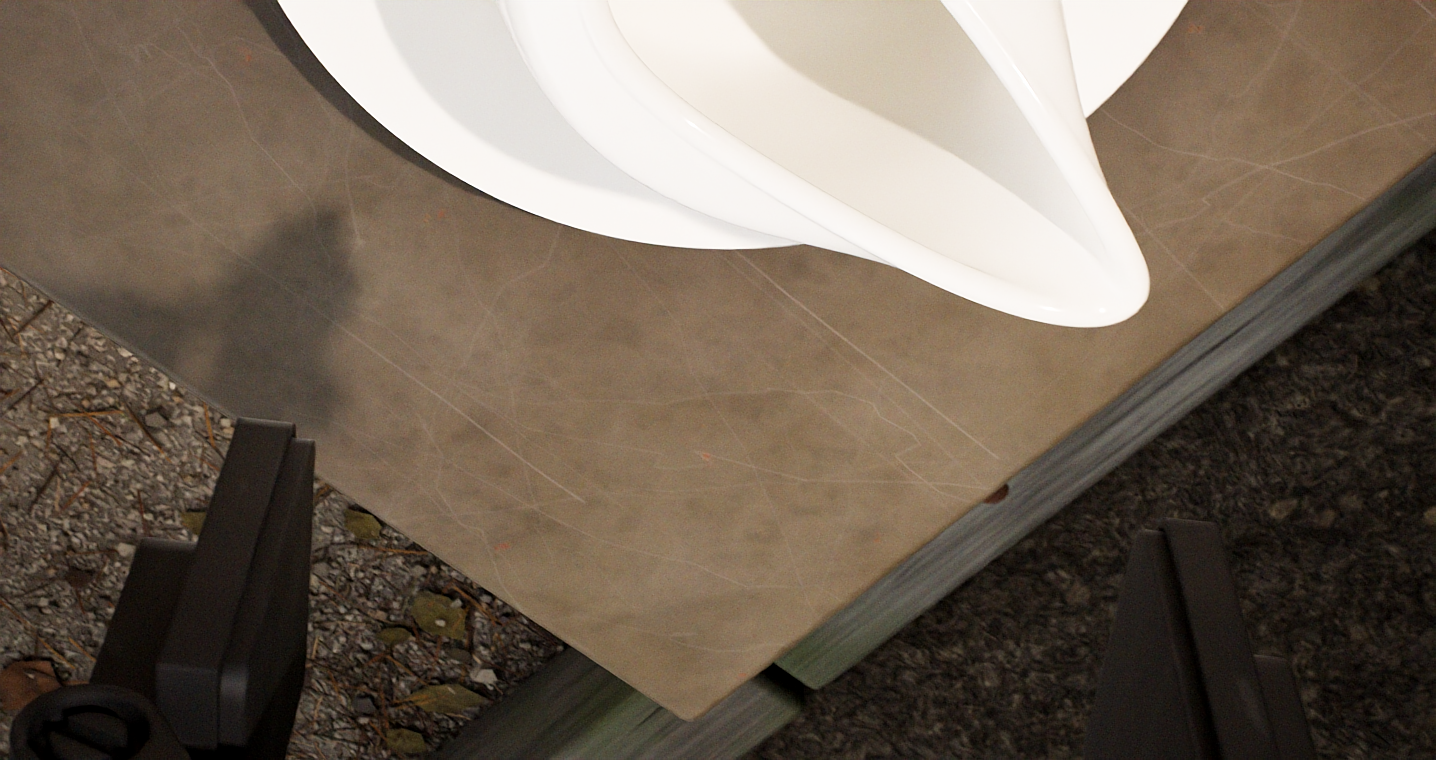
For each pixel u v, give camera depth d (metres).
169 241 0.514
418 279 0.521
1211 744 0.211
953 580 1.698
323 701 1.900
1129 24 0.463
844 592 0.576
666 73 0.449
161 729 0.199
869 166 0.424
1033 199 0.405
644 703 1.755
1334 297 1.563
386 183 0.507
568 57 0.391
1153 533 0.237
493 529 0.562
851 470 0.554
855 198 0.418
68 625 1.848
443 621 1.848
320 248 0.516
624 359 0.534
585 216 0.485
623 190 0.483
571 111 0.399
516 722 1.864
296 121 0.498
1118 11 0.462
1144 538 0.236
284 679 0.232
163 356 0.531
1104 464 1.639
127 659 0.215
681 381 0.538
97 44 0.486
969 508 0.562
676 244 0.490
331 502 1.783
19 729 0.197
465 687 1.894
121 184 0.505
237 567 0.214
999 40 0.379
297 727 1.916
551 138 0.477
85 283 0.520
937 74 0.429
